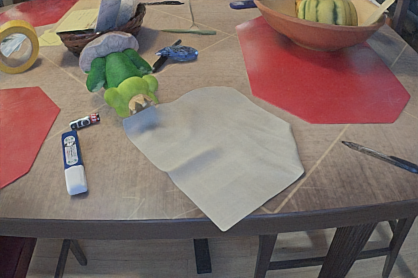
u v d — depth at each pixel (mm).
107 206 430
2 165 481
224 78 648
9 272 664
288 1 829
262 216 421
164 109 566
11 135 534
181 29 803
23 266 723
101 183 459
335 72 665
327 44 663
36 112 581
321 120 549
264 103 588
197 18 877
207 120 553
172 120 554
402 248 1194
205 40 773
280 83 631
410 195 430
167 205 431
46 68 708
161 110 561
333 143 512
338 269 743
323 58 708
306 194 440
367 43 778
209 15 892
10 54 784
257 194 441
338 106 578
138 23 721
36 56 704
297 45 751
